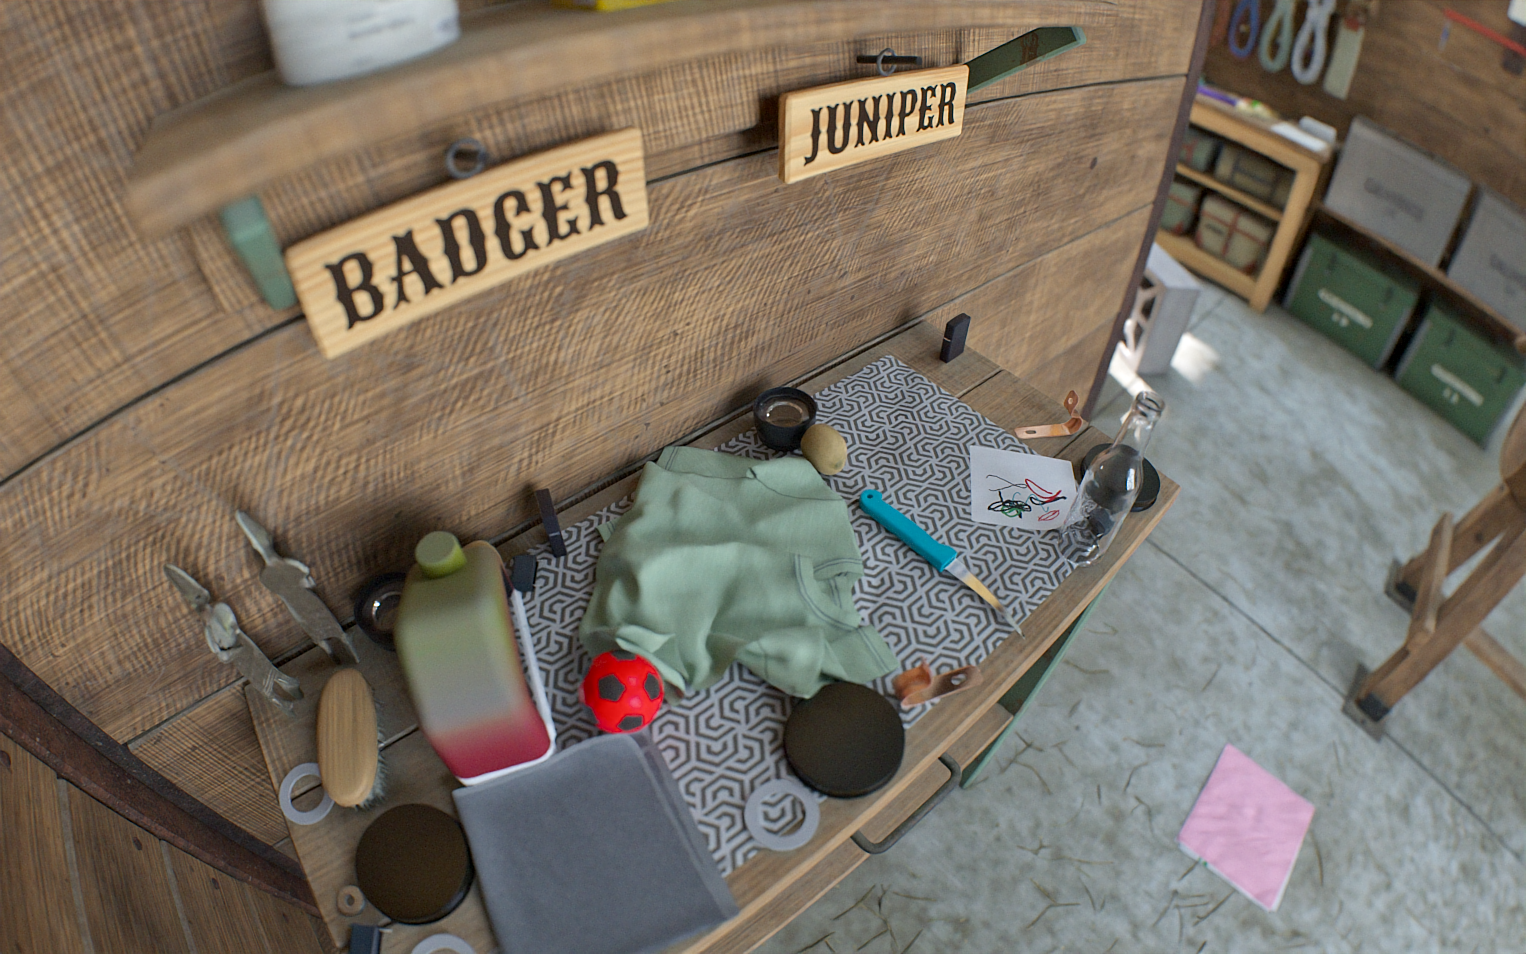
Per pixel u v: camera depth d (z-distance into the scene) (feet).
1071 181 3.197
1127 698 4.527
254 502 1.497
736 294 2.196
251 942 1.669
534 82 0.841
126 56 0.817
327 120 0.697
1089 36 2.595
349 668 1.654
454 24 0.893
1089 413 5.624
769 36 1.019
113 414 1.158
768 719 1.701
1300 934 3.047
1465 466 6.116
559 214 1.423
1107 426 6.645
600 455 2.217
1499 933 2.469
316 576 1.737
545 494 2.006
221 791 1.866
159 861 1.459
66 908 0.932
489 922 1.322
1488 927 2.546
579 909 1.346
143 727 1.542
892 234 2.518
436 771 1.584
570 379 1.966
